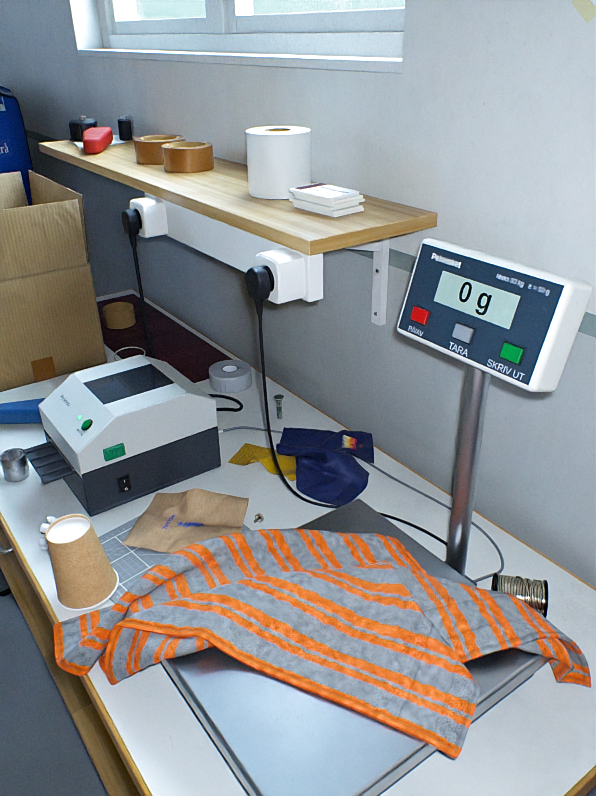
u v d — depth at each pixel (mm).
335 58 1147
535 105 869
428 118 1017
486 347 742
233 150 1487
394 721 710
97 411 1116
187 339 1785
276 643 793
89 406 1136
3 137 2352
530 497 1072
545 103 857
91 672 864
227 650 781
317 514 1137
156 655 789
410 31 997
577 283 675
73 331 1587
